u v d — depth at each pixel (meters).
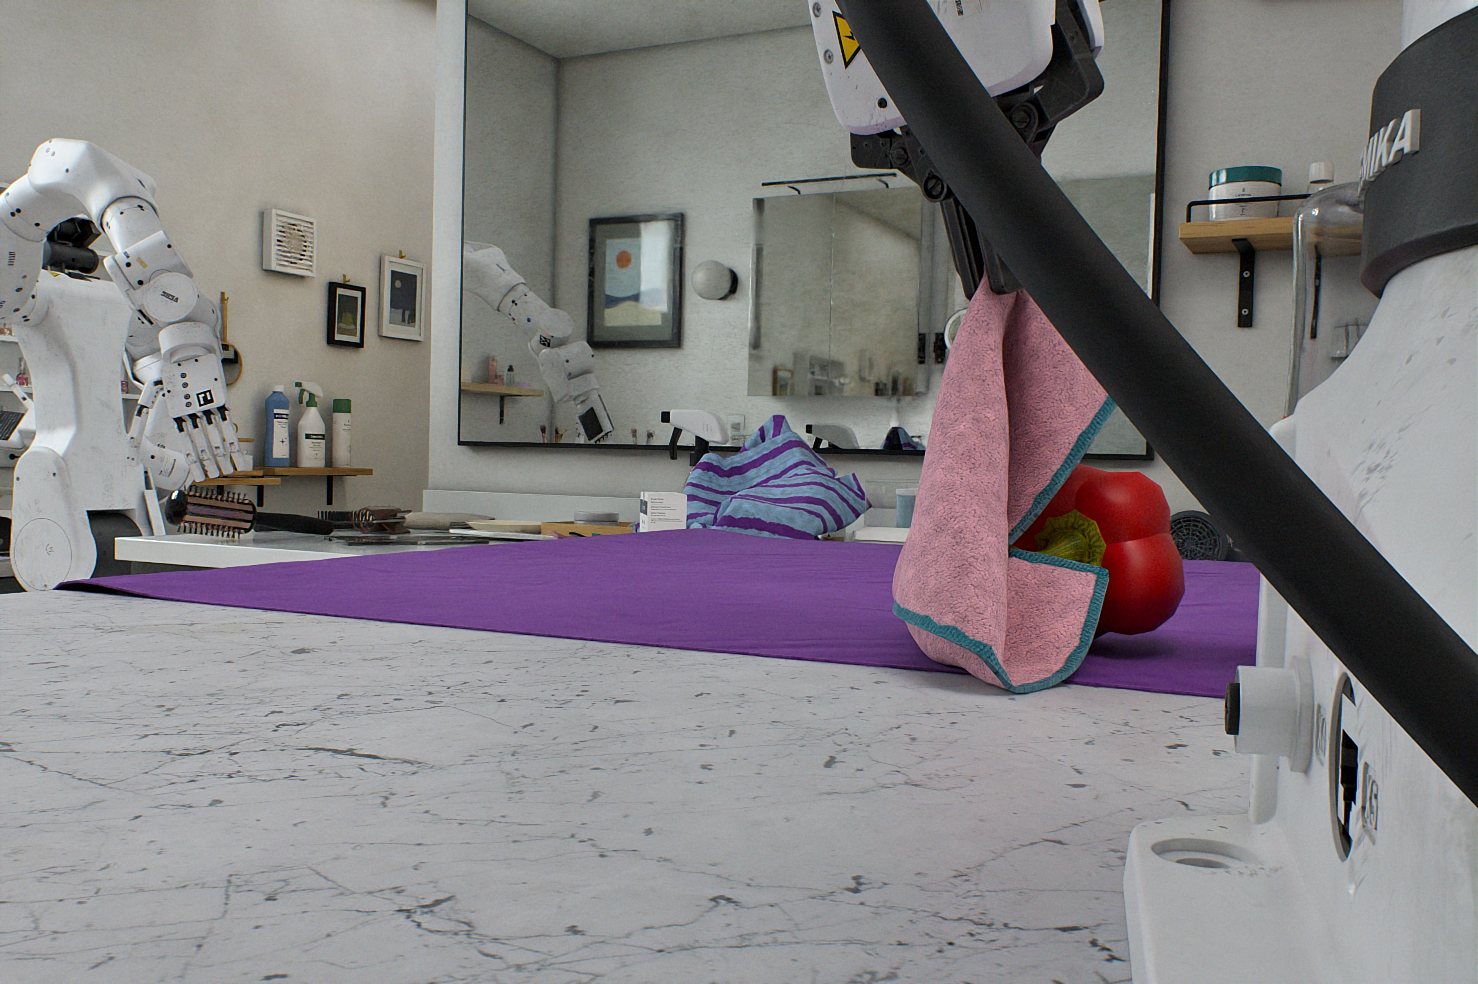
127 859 0.237
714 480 1.740
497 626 0.562
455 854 0.245
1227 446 0.074
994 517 0.459
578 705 0.395
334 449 4.232
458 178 2.331
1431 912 0.119
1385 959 0.138
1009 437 0.516
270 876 0.230
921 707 0.405
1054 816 0.282
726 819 0.274
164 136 3.678
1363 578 0.071
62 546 2.266
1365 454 0.170
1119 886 0.236
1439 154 0.181
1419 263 0.188
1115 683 0.452
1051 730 0.375
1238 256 1.757
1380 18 1.676
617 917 0.214
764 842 0.258
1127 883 0.226
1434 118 0.184
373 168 4.425
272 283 4.049
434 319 2.361
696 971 0.192
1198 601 0.742
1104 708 0.412
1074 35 0.466
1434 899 0.118
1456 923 0.113
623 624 0.579
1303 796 0.204
